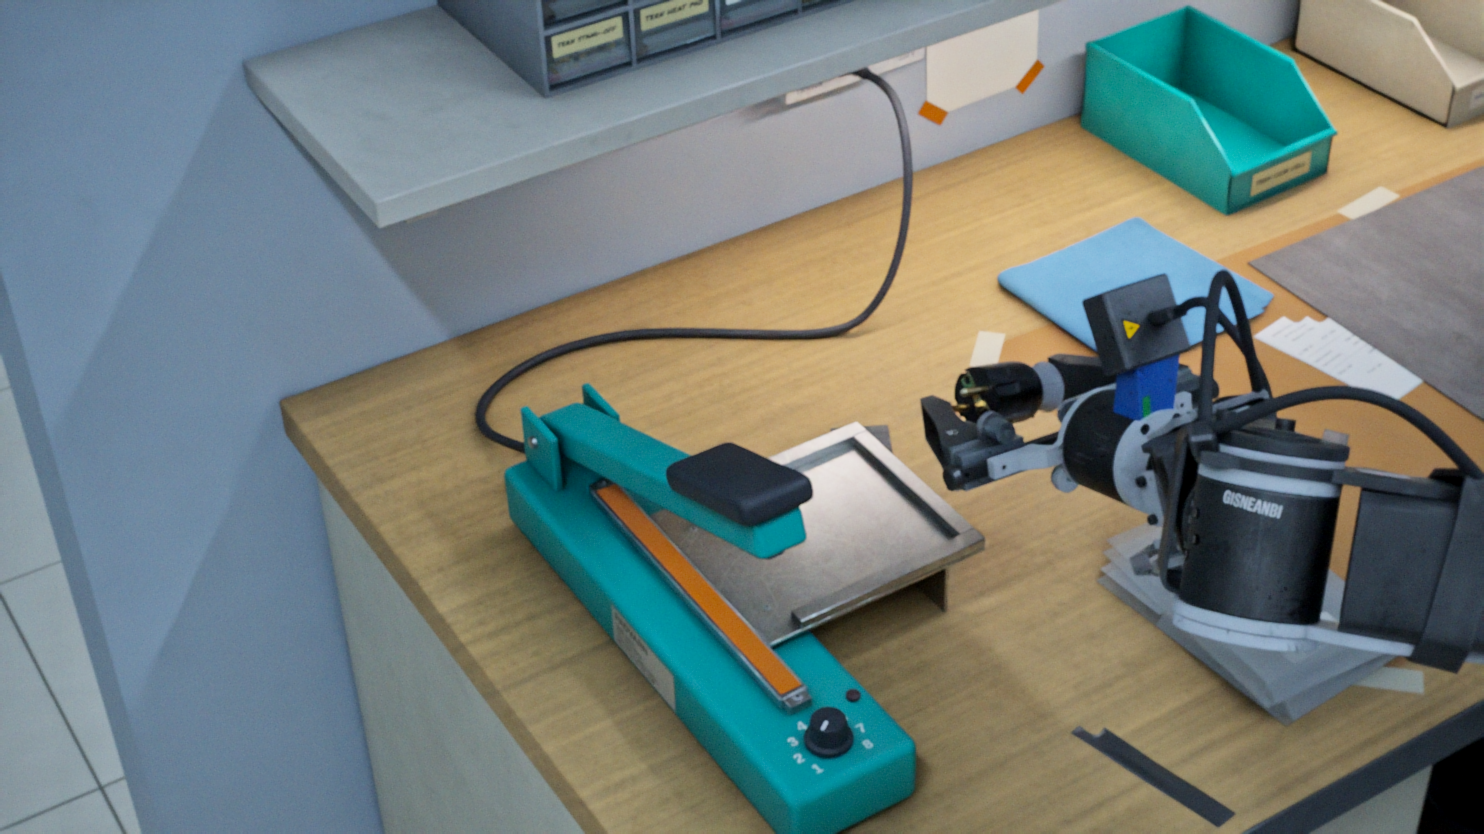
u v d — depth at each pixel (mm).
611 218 1544
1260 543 851
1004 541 1329
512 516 1337
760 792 1132
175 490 1463
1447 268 1548
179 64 1303
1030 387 1240
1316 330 1494
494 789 1365
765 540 1089
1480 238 1577
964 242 1595
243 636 1562
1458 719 1203
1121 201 1634
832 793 1113
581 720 1217
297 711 1628
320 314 1452
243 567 1529
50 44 1253
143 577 1486
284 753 1643
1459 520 835
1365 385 1443
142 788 1624
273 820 1674
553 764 1194
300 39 1338
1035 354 1482
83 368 1376
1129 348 1096
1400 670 1231
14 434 2929
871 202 1642
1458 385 1438
